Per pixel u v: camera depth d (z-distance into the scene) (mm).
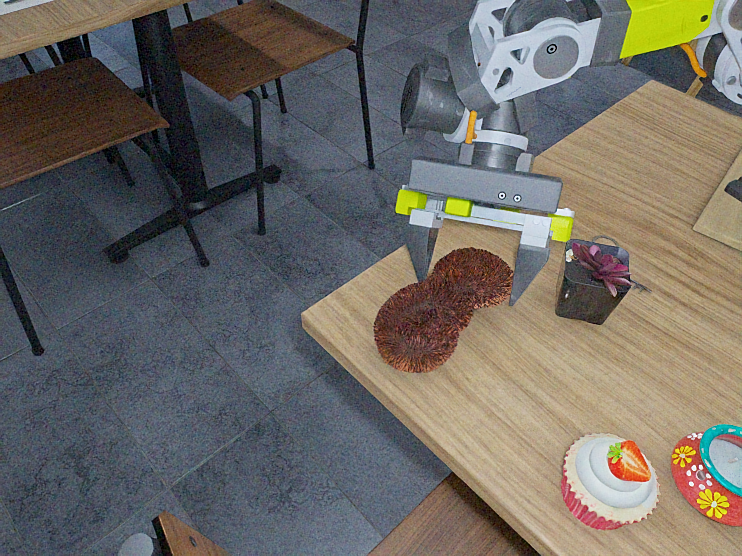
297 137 2057
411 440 1289
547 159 752
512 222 533
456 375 527
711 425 500
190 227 1508
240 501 1189
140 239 1638
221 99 2212
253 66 1496
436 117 511
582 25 454
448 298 525
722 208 678
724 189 700
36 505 1174
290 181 1890
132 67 2358
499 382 524
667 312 584
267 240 1703
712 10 452
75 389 1355
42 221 1734
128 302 1534
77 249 1660
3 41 930
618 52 467
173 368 1400
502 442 484
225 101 2204
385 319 520
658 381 528
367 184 1890
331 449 1270
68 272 1600
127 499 1186
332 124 2117
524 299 591
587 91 2319
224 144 2018
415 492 1211
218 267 1626
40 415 1308
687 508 451
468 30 507
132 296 1548
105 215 1759
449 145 2047
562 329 566
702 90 2349
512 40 449
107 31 2563
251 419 1314
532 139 2084
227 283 1587
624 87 2347
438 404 507
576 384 524
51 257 1636
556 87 2334
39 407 1321
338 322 565
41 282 1573
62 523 1151
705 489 436
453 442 483
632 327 570
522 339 557
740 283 613
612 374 532
